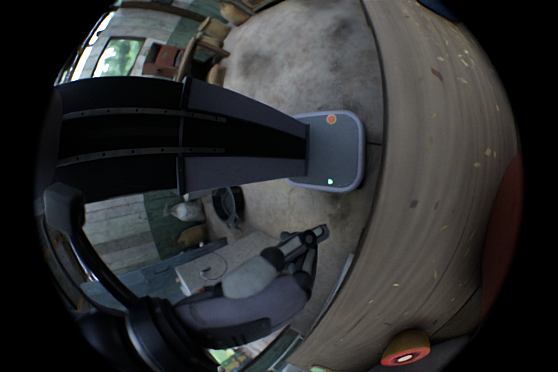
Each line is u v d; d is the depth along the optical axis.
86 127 0.062
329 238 0.931
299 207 1.045
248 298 0.059
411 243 0.059
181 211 1.711
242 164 0.376
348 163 0.583
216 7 0.796
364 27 0.470
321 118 0.622
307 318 1.132
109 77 0.067
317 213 0.966
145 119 0.164
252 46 1.094
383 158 0.071
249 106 0.363
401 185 0.062
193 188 0.270
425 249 0.052
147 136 0.176
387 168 0.066
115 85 0.087
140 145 0.168
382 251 0.071
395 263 0.065
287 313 0.062
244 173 0.386
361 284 0.079
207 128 0.276
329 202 0.906
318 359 0.110
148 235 1.485
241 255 0.949
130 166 0.157
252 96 1.175
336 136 0.596
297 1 0.641
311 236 0.098
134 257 1.247
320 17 0.618
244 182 0.390
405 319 0.051
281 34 0.873
